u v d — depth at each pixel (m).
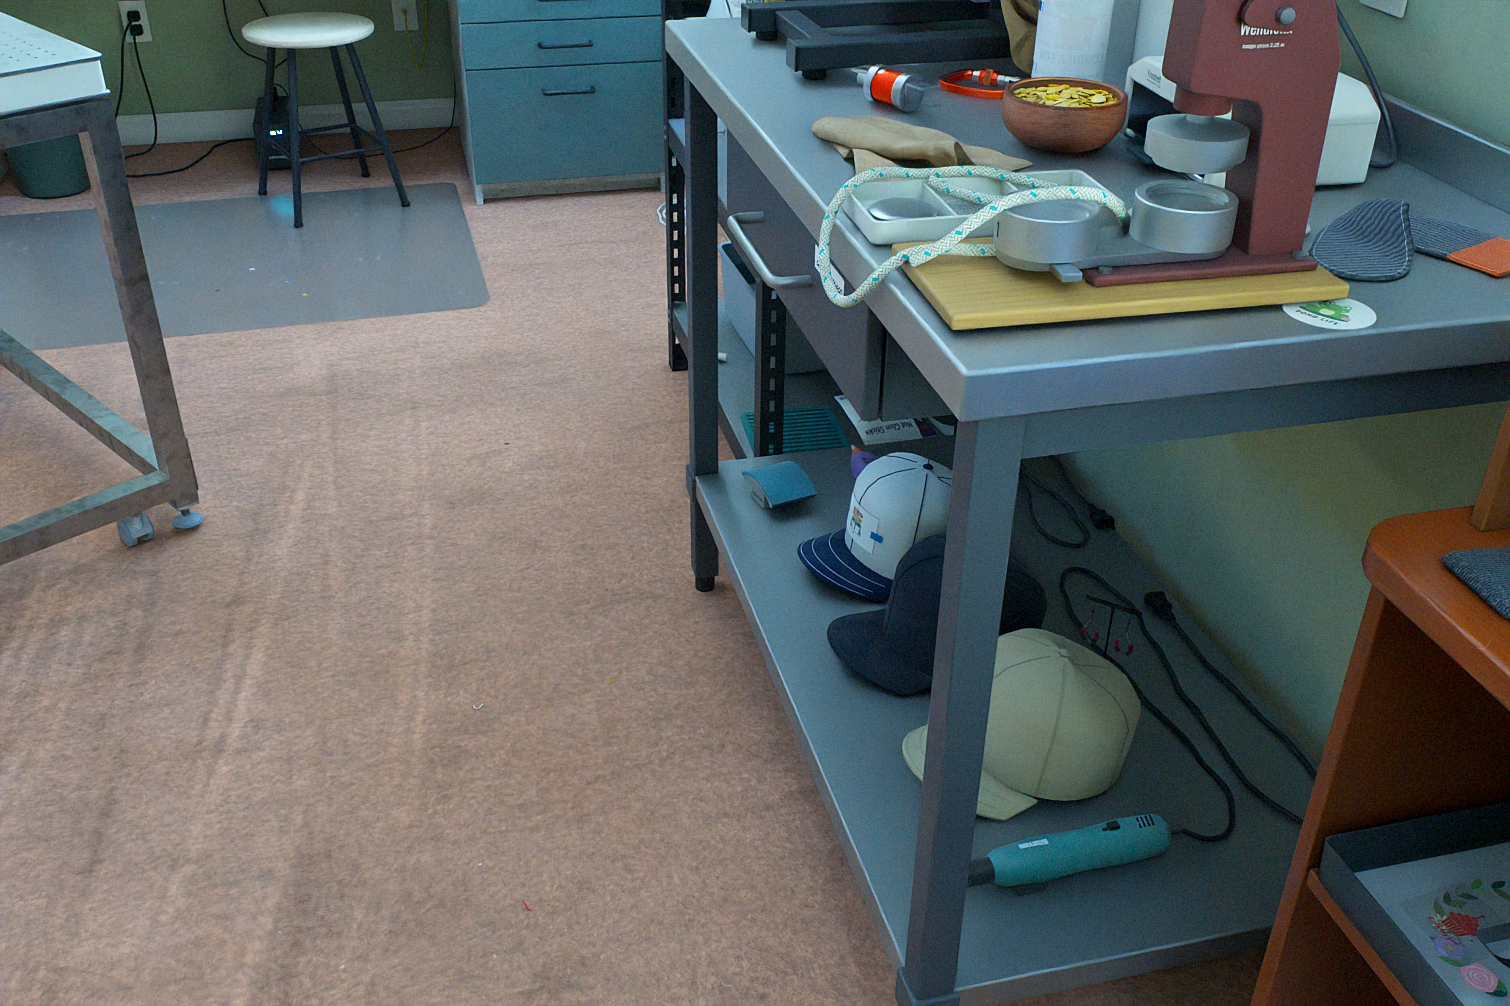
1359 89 1.279
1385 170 1.349
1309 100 1.033
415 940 1.652
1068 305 1.021
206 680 2.056
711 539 2.210
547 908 1.696
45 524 2.200
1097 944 1.381
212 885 1.720
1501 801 1.213
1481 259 1.141
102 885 1.717
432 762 1.913
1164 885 1.448
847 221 1.209
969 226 1.047
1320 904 1.224
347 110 3.819
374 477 2.558
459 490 2.523
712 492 2.103
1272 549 1.731
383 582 2.275
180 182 3.913
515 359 2.984
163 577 2.278
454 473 2.574
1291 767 1.603
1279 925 1.241
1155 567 2.024
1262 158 1.049
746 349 2.716
